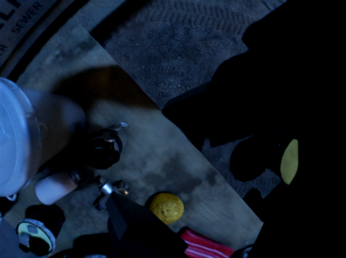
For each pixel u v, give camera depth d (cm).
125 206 6.0
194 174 37.8
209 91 5.9
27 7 38.9
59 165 35.0
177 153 36.7
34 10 42.2
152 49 108.1
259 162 120.3
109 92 33.6
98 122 34.3
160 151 36.4
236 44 111.8
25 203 35.6
